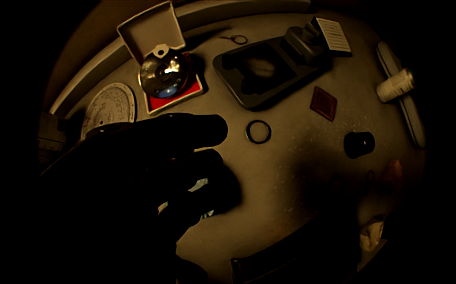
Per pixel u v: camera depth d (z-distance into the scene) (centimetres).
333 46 18.1
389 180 14.4
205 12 17.2
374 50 21.6
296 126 17.8
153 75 15.7
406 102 15.3
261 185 16.8
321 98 18.1
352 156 16.7
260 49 17.1
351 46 20.8
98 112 17.4
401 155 17.5
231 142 17.4
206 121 5.7
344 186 16.8
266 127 17.7
